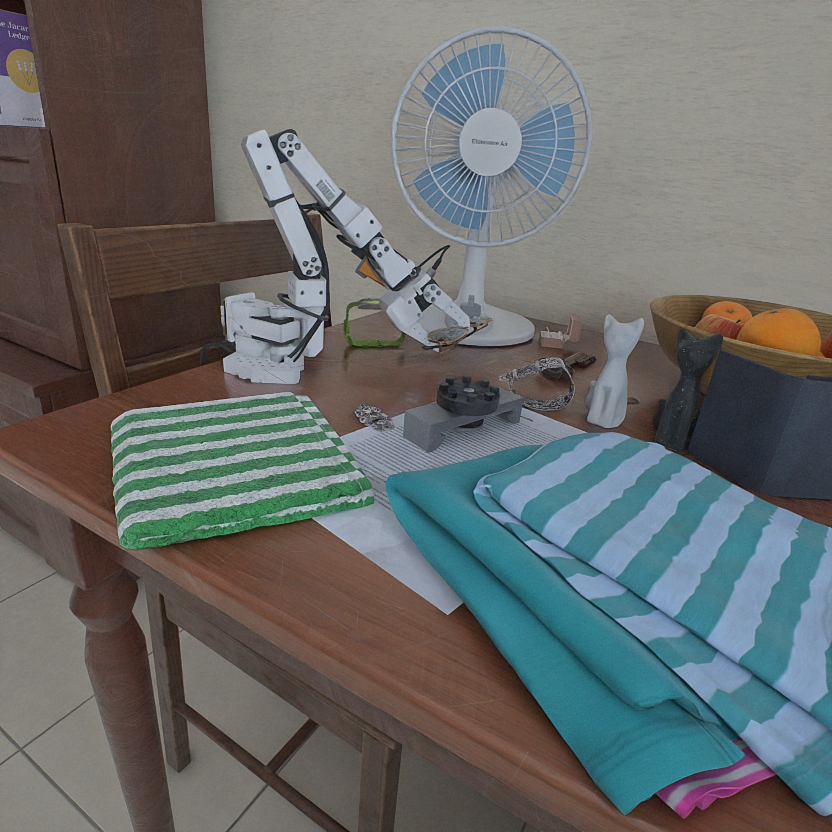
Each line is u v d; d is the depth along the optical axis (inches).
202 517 14.15
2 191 41.20
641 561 12.38
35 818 34.29
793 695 10.37
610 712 9.60
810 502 18.38
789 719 10.33
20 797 35.32
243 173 49.05
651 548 13.12
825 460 17.93
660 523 14.36
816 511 17.88
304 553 14.13
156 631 31.83
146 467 16.06
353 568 13.75
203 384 23.55
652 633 11.07
